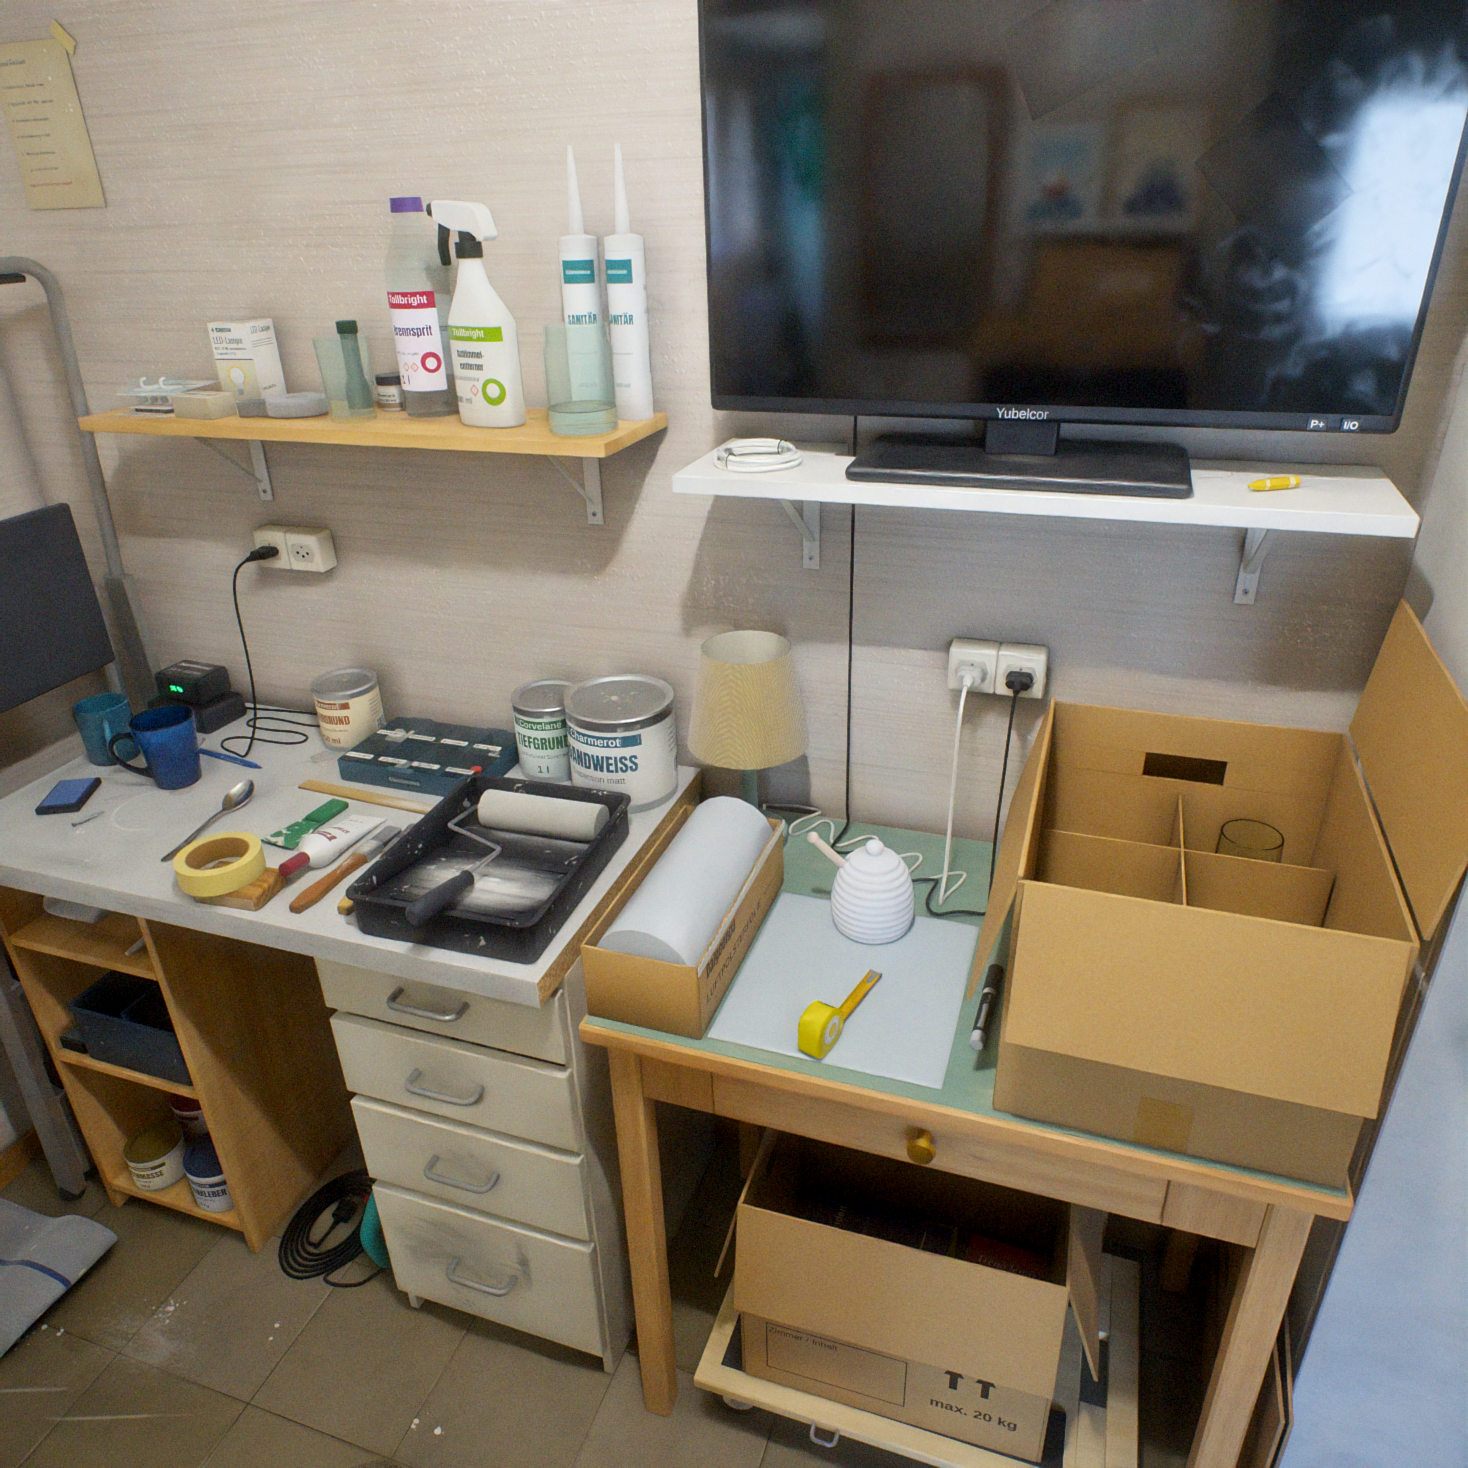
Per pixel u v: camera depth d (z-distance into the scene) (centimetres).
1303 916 117.2
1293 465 120.5
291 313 156.1
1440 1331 114.4
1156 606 133.7
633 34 125.0
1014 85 104.4
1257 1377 114.8
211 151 149.1
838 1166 170.3
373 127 140.1
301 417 147.6
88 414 167.6
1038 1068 105.2
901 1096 111.5
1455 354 112.5
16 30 150.9
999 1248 160.3
